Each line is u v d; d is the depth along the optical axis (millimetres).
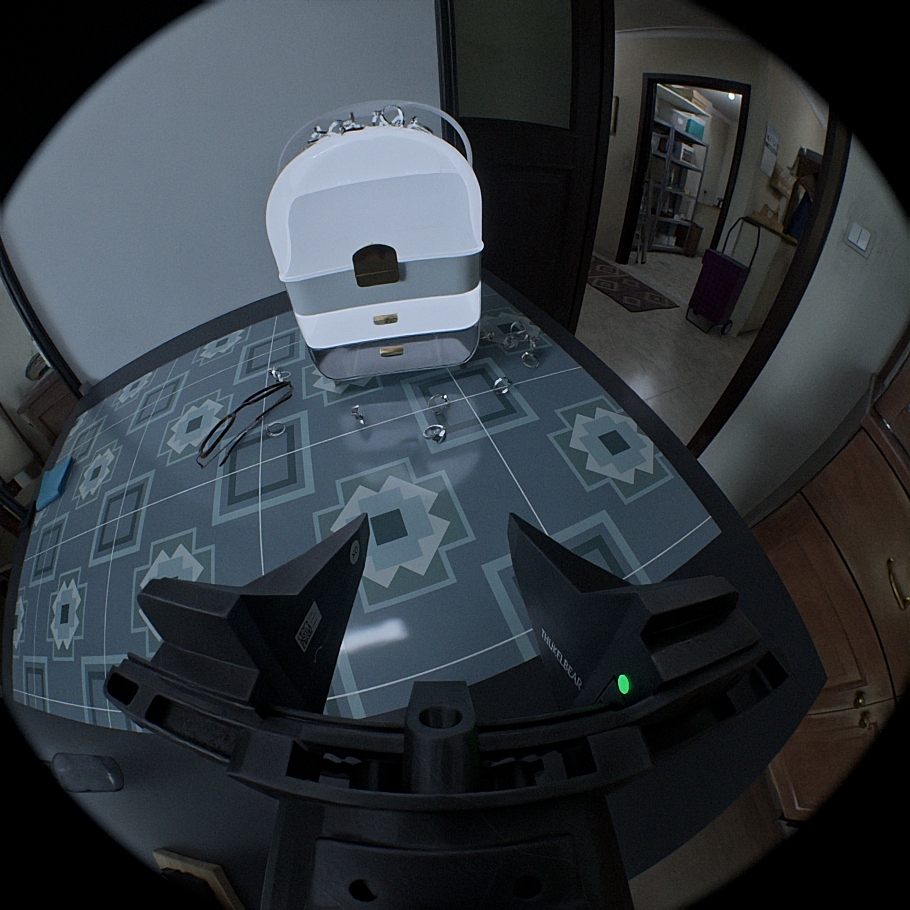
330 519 258
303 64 244
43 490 264
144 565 221
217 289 529
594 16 314
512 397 341
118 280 378
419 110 398
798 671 126
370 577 226
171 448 321
